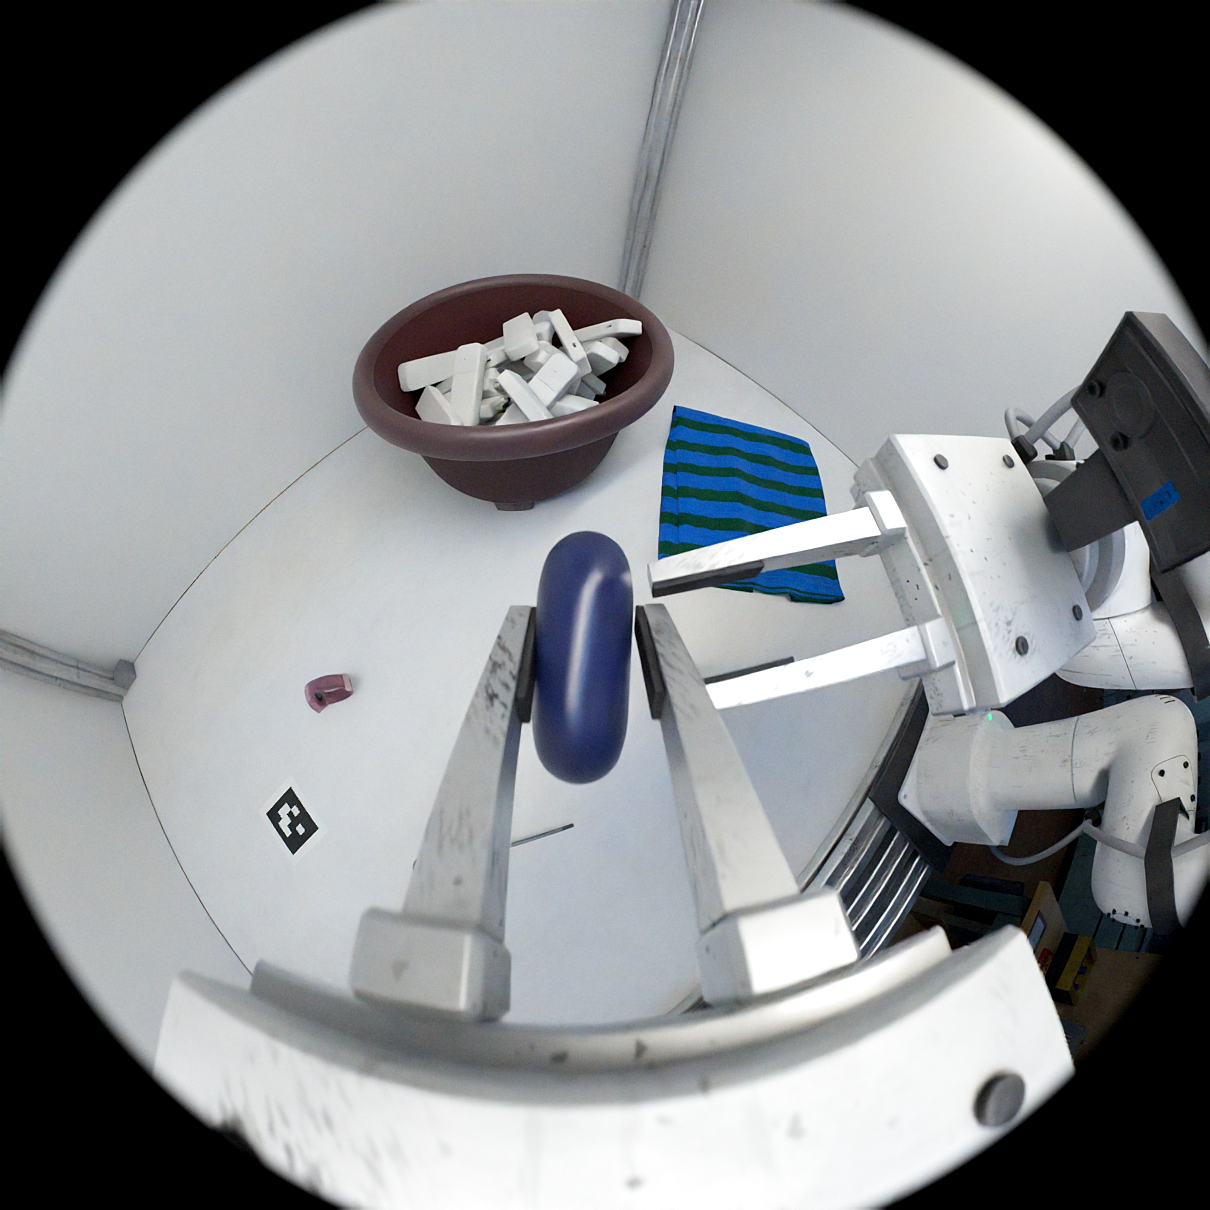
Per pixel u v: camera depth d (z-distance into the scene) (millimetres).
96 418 97
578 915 267
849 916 248
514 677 71
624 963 253
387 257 244
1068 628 71
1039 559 79
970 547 82
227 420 236
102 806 126
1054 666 68
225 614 302
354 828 263
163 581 259
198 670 275
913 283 245
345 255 209
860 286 298
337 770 278
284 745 275
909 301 266
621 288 518
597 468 420
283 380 264
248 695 282
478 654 334
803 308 377
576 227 361
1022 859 162
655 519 405
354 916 232
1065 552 79
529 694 74
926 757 286
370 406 225
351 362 319
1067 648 69
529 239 339
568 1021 223
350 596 334
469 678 326
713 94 169
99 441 111
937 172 117
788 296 377
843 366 401
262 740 271
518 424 230
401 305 308
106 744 173
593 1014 229
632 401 253
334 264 209
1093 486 55
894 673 384
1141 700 91
